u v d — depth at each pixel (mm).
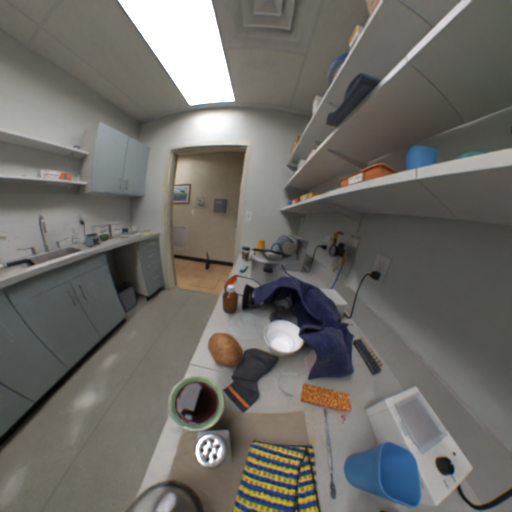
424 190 95
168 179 1250
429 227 166
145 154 1034
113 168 712
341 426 100
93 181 562
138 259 1167
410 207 174
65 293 355
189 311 1409
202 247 2855
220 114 955
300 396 175
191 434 88
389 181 136
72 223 562
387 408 79
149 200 1298
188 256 2936
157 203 1313
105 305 690
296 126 990
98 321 593
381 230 347
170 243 1610
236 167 2285
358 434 76
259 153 1129
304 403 159
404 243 250
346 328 342
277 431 109
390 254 304
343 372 190
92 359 443
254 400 166
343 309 411
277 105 846
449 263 115
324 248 761
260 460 60
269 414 141
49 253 344
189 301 1586
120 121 638
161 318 1180
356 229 482
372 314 326
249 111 943
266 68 427
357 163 386
